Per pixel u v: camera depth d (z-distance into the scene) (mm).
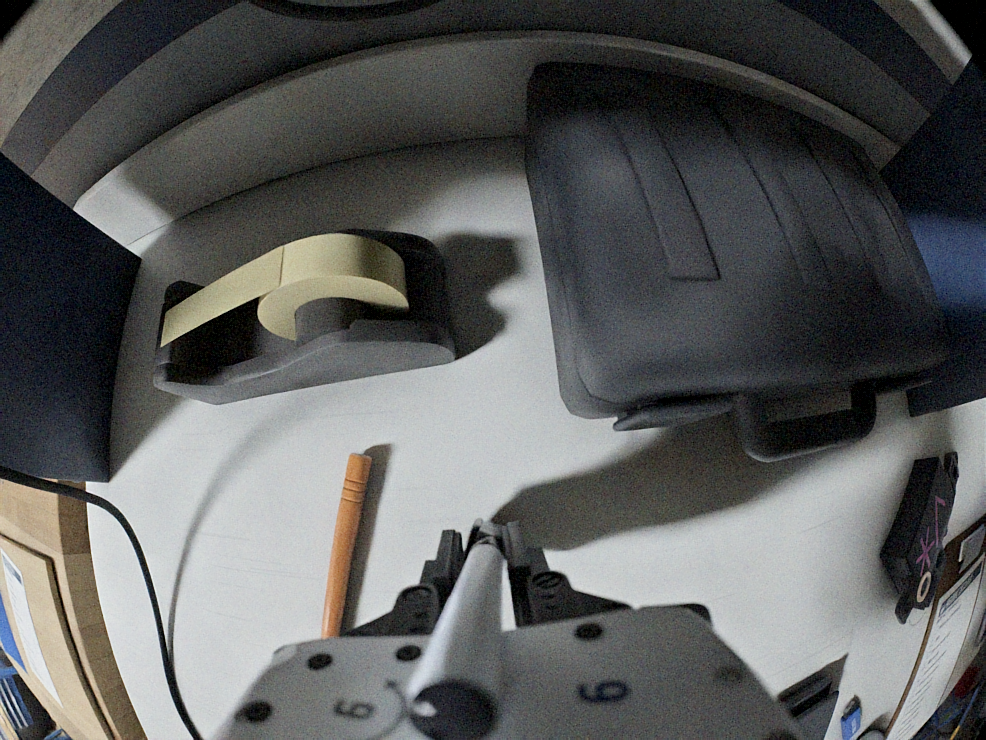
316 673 55
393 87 163
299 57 149
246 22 107
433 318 167
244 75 148
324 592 166
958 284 89
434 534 170
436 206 205
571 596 89
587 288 107
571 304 124
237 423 186
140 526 177
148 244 225
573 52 142
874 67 75
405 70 152
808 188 104
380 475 176
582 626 65
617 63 146
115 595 167
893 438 157
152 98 127
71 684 132
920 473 138
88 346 170
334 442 181
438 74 158
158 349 139
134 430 191
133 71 96
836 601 141
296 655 61
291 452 181
